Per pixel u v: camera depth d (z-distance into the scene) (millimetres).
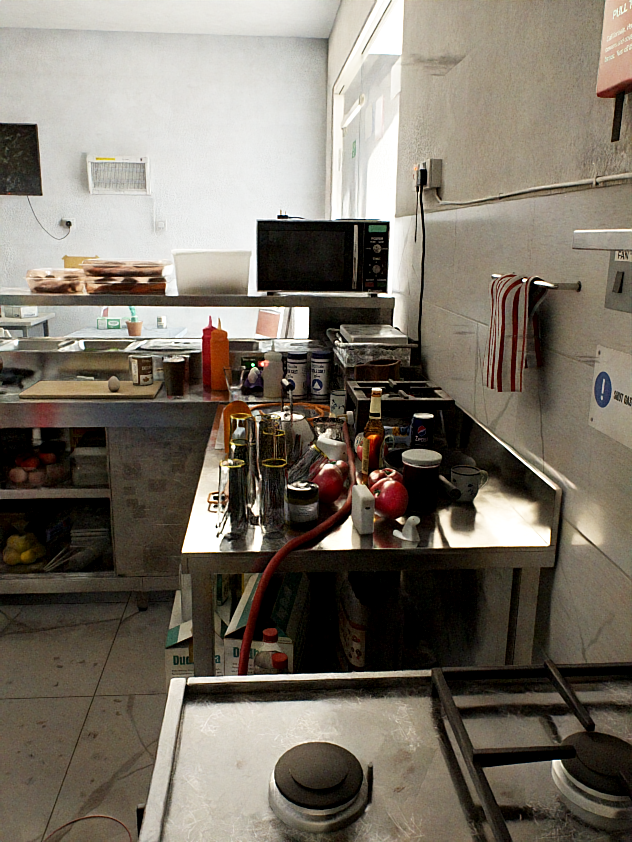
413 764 790
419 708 885
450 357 2152
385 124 5678
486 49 1799
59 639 2563
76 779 1905
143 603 2750
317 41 5859
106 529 2967
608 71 1091
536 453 1486
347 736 833
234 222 6163
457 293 2073
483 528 1441
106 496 2675
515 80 1597
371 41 4045
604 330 1191
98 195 6030
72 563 2752
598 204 1210
